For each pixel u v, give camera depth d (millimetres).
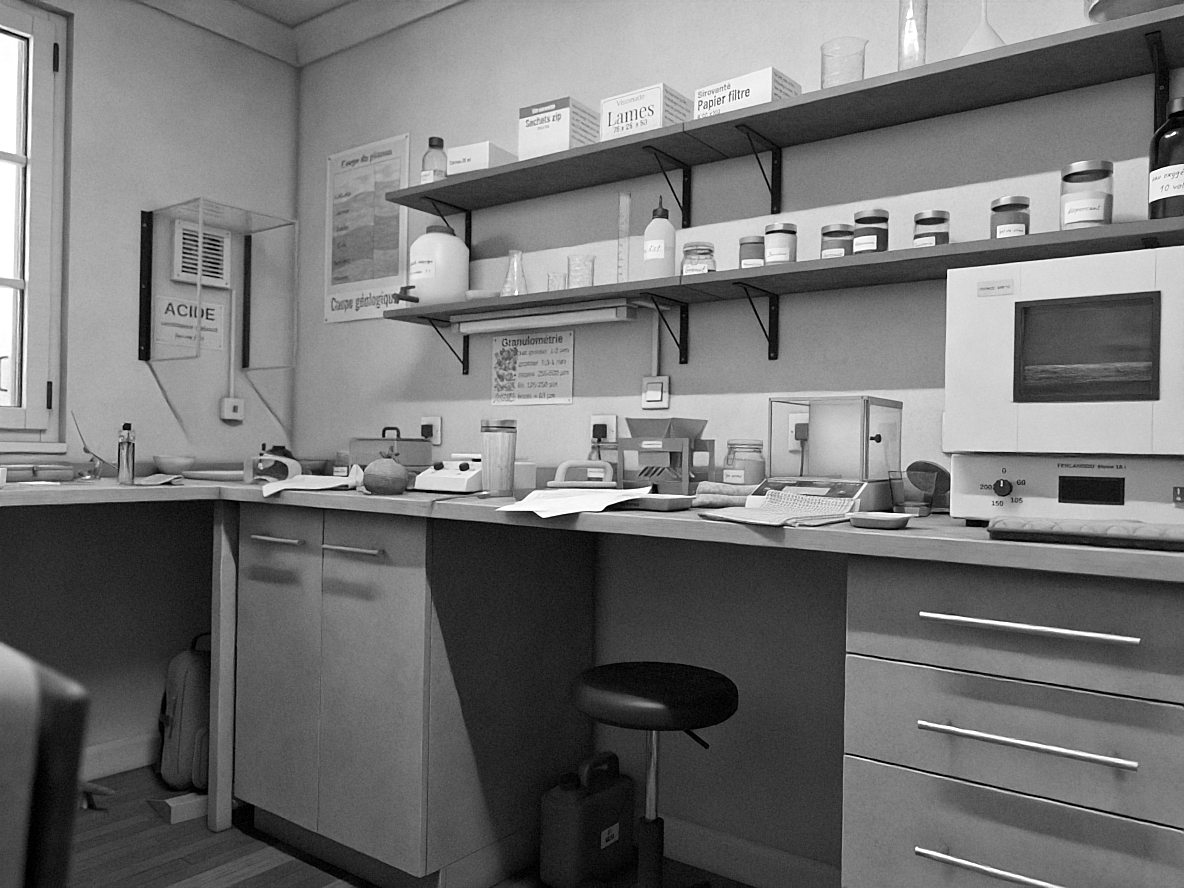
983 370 1344
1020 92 1718
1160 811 1086
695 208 2198
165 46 2795
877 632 1296
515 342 2544
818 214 2006
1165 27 1450
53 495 1949
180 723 2537
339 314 3021
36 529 2519
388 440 2337
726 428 2139
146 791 2560
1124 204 1650
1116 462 1270
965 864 1184
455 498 1850
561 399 2441
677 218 2228
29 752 446
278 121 3120
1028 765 1174
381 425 2890
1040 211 1734
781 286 1955
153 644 2793
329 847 2141
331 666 2050
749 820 2090
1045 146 1730
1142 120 1634
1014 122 1764
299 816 2115
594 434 2332
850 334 1959
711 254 2053
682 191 2215
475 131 2653
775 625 2057
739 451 1974
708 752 2157
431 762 1887
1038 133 1738
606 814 2074
